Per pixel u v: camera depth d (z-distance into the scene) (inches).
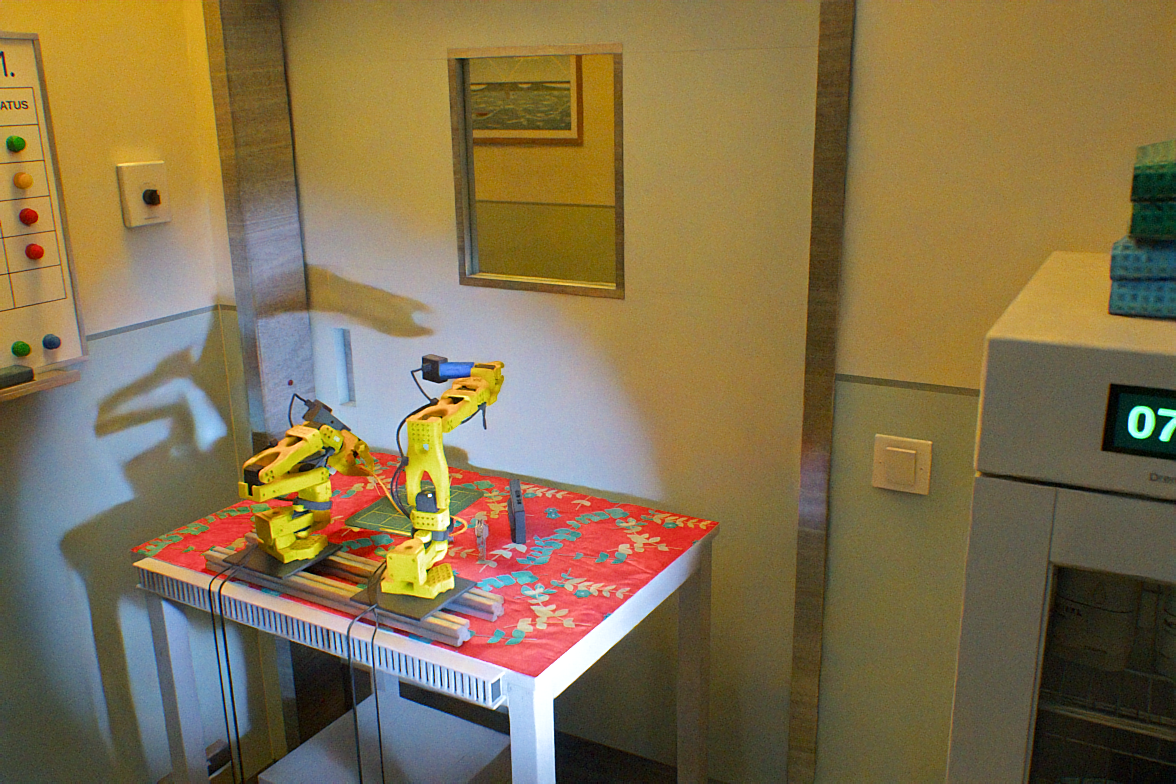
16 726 78.05
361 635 61.30
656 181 74.79
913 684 68.07
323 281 92.37
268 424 90.77
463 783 79.98
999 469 40.39
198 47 83.47
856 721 70.76
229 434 92.66
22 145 71.74
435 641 60.25
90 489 81.07
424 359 71.30
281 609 64.54
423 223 85.55
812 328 64.79
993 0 55.72
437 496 63.76
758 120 70.14
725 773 85.27
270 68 86.06
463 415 66.20
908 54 58.42
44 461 77.38
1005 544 41.10
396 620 61.68
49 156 74.26
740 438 76.85
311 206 90.80
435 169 83.62
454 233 84.33
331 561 68.29
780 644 79.70
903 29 58.21
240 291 87.76
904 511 65.34
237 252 86.75
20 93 71.86
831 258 63.10
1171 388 36.81
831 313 63.97
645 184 75.26
